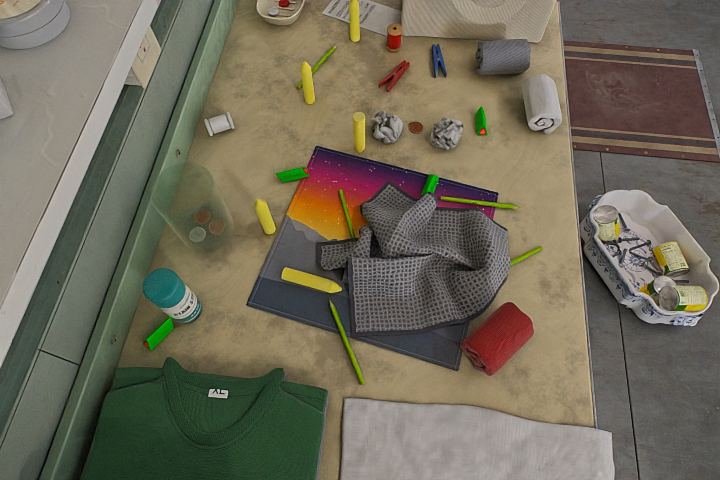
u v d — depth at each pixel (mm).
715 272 1678
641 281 1627
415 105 849
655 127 1948
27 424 518
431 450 604
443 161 797
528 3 844
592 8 2257
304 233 737
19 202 290
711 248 1718
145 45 602
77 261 573
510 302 641
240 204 763
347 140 817
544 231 740
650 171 1861
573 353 659
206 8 859
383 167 789
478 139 817
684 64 2096
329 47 911
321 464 600
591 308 1623
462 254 703
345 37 923
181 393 612
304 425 589
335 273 708
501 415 618
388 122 791
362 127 739
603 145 1910
